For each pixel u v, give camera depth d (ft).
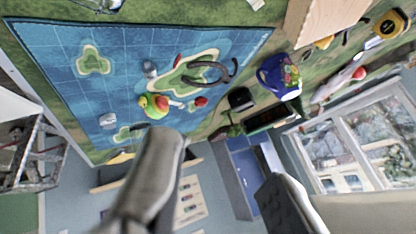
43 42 0.887
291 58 1.959
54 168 5.795
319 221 0.188
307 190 9.174
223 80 1.647
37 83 1.124
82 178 7.026
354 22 1.298
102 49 1.044
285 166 10.205
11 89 4.856
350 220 7.244
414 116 5.613
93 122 1.789
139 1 0.875
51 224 6.155
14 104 1.121
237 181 7.848
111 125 1.827
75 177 6.959
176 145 0.176
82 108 1.507
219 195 8.674
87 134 1.977
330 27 1.255
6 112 1.162
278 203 0.208
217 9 1.069
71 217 6.418
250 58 1.662
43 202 6.289
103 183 7.205
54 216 6.269
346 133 7.348
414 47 2.742
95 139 2.175
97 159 2.982
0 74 4.336
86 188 6.935
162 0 0.909
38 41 0.874
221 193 8.751
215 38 1.270
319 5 1.010
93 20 0.884
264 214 0.223
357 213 6.983
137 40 1.065
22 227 10.023
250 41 1.436
